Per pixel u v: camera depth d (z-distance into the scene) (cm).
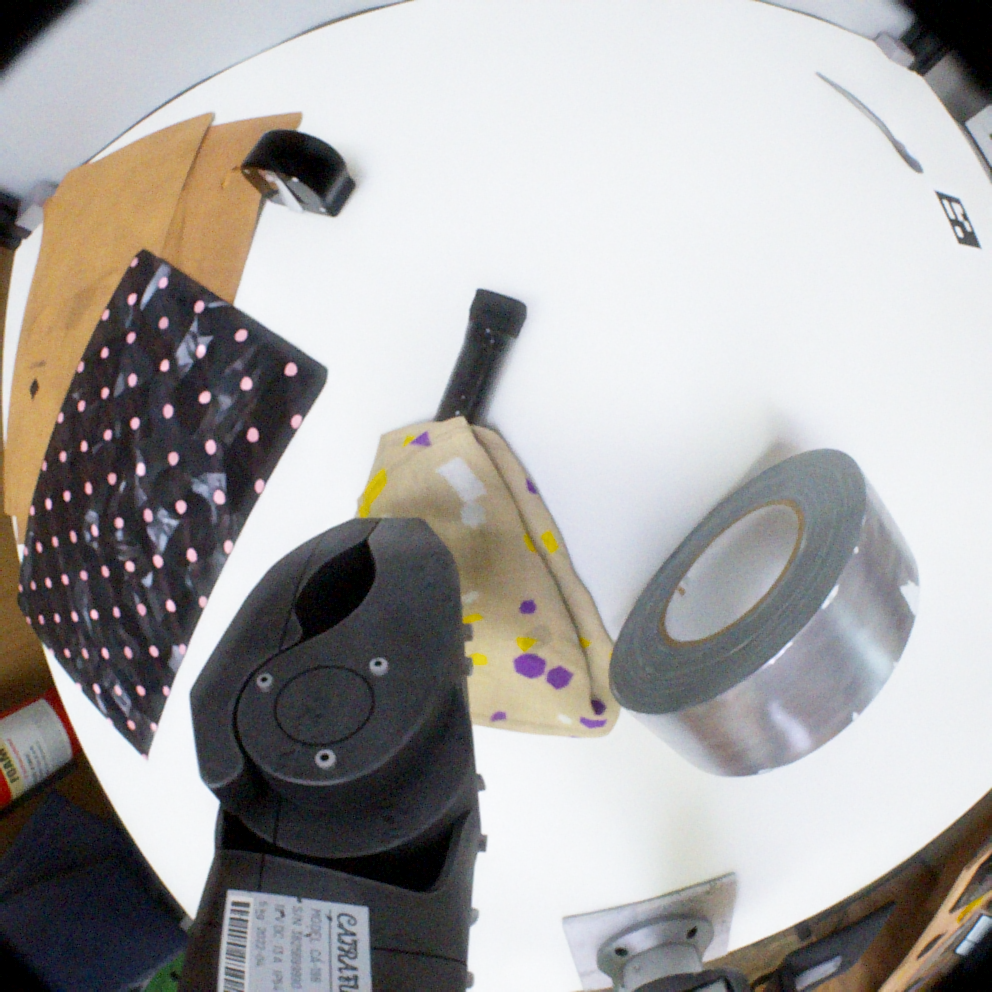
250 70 26.0
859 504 14.0
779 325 25.6
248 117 26.4
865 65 21.4
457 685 12.9
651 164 25.3
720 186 25.0
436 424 24.3
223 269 27.3
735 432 26.4
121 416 28.2
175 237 27.2
